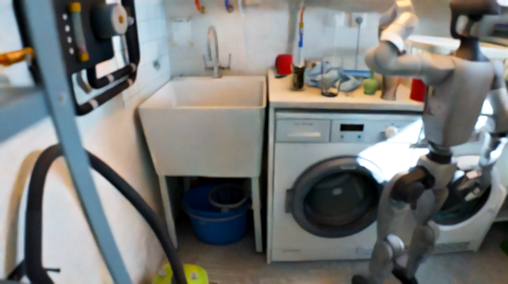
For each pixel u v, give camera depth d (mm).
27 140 577
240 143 1180
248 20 1474
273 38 1515
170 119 1129
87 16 646
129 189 736
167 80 1579
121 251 1020
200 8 1381
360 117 1072
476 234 1361
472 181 1039
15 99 204
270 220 1301
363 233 1341
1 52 493
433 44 1015
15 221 533
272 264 1432
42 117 229
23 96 211
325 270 1388
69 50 588
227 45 1535
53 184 665
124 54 1037
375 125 1083
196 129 1150
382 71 705
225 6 1303
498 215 1527
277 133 1104
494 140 850
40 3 212
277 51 1546
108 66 937
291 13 1455
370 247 1387
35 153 603
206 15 1463
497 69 781
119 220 1020
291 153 1147
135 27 1022
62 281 671
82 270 765
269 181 1205
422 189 901
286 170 1182
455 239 1374
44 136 634
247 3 1405
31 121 216
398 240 1053
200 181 1931
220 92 1527
